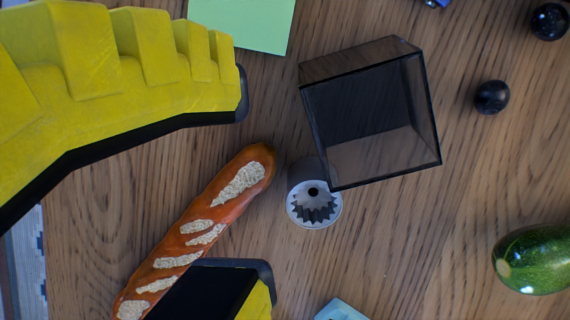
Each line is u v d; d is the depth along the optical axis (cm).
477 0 30.1
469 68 32.0
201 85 7.6
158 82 6.3
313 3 30.5
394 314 41.8
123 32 5.9
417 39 31.3
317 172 32.2
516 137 34.1
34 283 136.7
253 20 30.2
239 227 38.3
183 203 37.4
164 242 36.5
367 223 37.7
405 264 39.3
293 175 33.4
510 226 37.4
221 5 29.8
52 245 39.6
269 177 33.5
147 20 6.1
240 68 9.2
